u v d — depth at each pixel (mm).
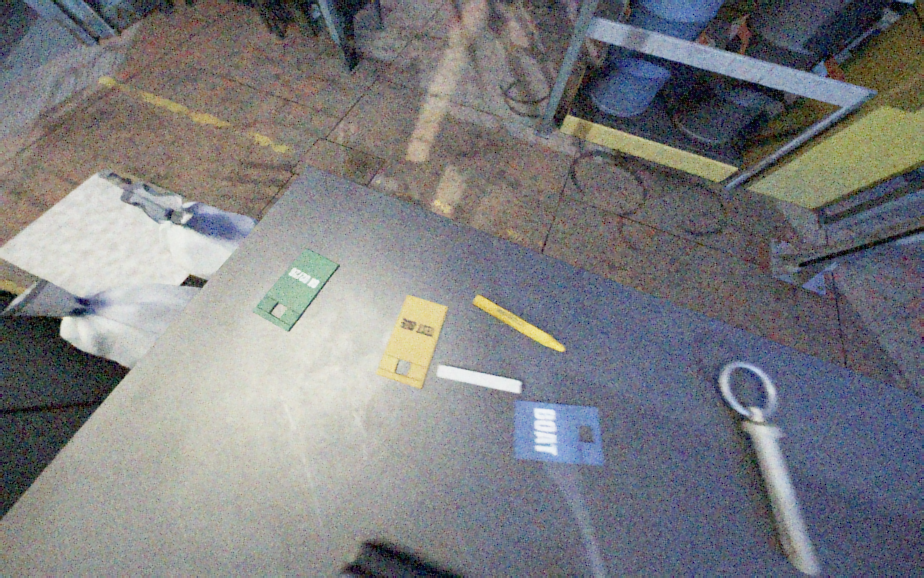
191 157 1355
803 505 212
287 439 216
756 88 1085
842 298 1190
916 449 231
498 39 1863
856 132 1052
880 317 1162
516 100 1621
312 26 1751
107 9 1654
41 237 1002
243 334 246
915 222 895
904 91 914
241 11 1873
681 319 268
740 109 1166
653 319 267
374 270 276
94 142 1368
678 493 212
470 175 1380
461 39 1845
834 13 857
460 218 1276
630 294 277
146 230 1030
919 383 1059
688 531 203
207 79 1586
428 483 208
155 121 1440
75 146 1353
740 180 1338
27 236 1001
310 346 244
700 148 1324
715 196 1390
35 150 1334
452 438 221
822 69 1592
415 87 1631
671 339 260
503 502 206
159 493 200
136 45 1682
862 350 1102
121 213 1054
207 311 253
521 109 1592
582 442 221
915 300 1201
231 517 196
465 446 219
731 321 1129
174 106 1489
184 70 1609
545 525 201
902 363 1087
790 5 908
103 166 1312
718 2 968
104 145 1363
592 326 262
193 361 236
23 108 1431
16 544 186
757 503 212
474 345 250
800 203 1371
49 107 1446
